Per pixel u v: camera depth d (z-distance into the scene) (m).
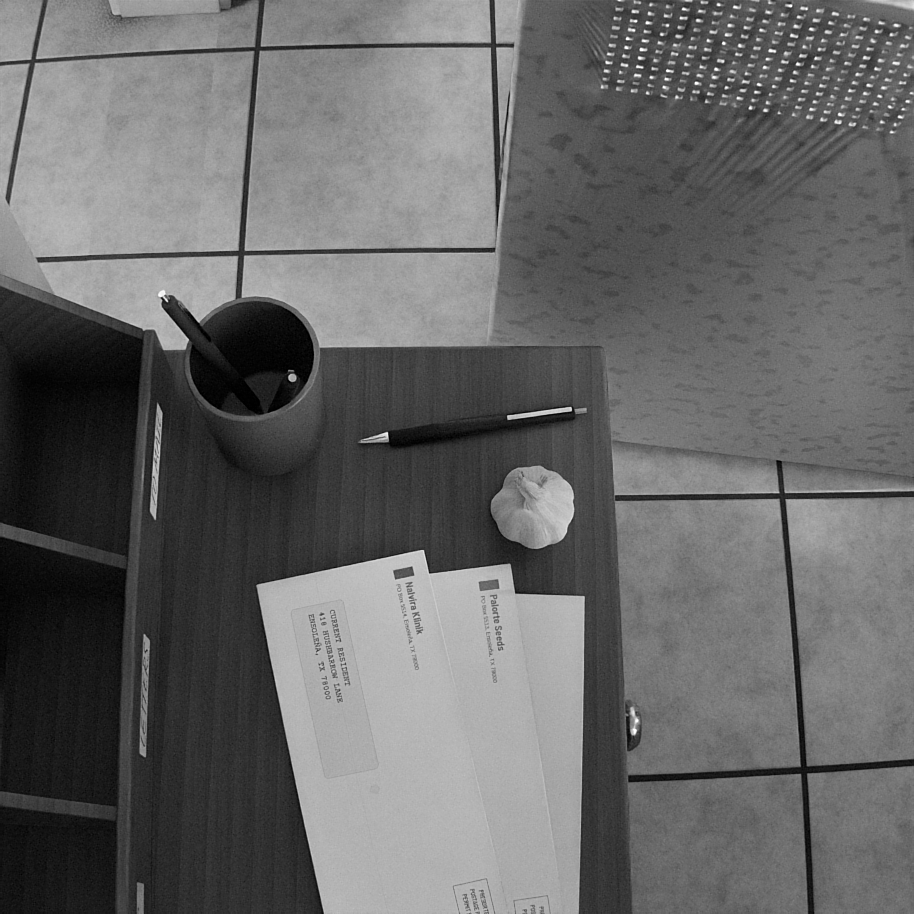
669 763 1.517
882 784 1.510
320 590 0.810
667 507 1.627
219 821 0.767
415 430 0.848
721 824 1.492
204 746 0.783
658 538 1.613
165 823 0.765
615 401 1.503
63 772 0.766
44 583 0.777
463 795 0.769
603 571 0.828
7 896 0.737
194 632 0.808
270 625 0.802
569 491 0.814
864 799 1.504
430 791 0.769
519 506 0.799
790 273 1.188
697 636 1.571
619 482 1.637
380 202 1.768
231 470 0.845
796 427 1.509
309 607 0.806
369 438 0.848
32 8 1.883
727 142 1.012
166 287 1.716
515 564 0.828
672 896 1.461
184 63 1.845
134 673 0.729
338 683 0.790
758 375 1.394
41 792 0.761
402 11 1.886
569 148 1.049
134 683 0.728
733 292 1.235
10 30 1.868
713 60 0.919
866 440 1.518
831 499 1.636
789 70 0.916
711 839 1.485
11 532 0.695
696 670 1.556
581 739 0.787
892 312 1.228
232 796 0.773
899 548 1.615
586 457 0.854
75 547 0.726
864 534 1.621
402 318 1.708
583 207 1.130
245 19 1.876
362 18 1.879
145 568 0.767
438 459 0.851
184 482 0.842
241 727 0.788
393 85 1.837
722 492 1.636
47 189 1.767
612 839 0.770
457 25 1.878
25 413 0.840
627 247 1.184
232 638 0.807
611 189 1.098
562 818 0.770
